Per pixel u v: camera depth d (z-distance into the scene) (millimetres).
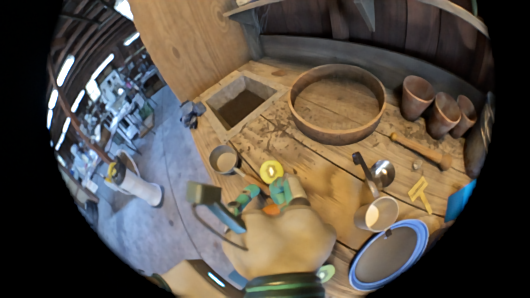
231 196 276
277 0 342
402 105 278
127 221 518
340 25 426
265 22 851
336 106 412
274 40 724
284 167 313
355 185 219
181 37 642
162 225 676
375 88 374
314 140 343
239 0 538
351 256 90
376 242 90
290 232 73
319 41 517
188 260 97
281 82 601
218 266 394
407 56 273
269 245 59
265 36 759
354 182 226
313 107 425
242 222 78
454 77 137
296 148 343
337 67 486
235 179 314
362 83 442
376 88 367
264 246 58
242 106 683
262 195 266
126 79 3353
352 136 276
